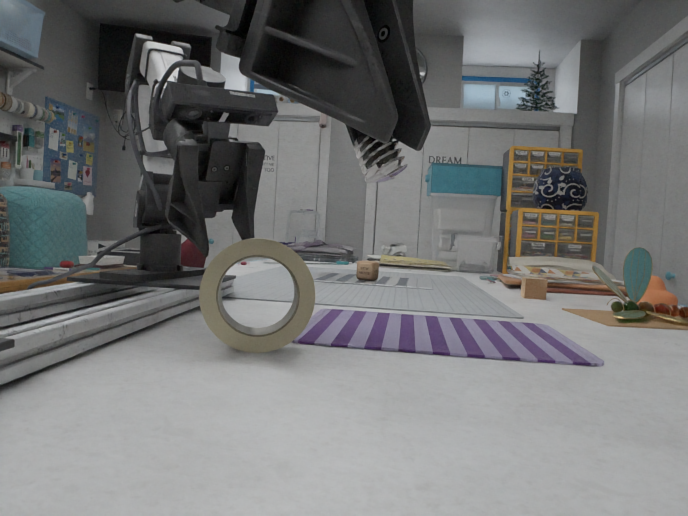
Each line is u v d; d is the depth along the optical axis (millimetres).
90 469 248
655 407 398
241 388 396
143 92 863
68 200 2773
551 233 1839
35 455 258
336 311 798
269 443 296
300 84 242
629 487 259
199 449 281
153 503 222
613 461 292
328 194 3634
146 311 600
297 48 242
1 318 536
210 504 225
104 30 3375
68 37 3301
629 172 2884
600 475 273
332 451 290
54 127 3225
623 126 2998
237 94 575
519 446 310
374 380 440
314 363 486
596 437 329
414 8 3098
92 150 3645
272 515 219
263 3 233
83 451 268
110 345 506
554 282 1368
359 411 360
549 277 1396
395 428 331
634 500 246
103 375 405
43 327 411
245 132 3697
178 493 232
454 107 3501
